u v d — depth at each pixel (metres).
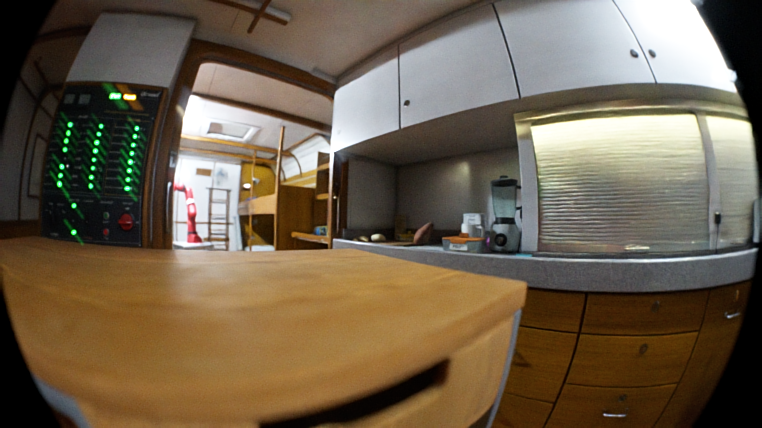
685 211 0.313
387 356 0.137
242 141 2.697
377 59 1.202
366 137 1.232
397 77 1.087
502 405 0.637
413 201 1.806
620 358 0.366
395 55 1.102
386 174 1.848
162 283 0.192
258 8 0.736
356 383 0.123
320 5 0.821
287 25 0.930
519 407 0.586
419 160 1.731
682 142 0.303
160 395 0.058
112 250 0.273
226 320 0.148
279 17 0.824
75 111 0.322
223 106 1.724
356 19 0.935
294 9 0.824
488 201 1.382
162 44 0.602
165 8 0.524
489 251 1.075
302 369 0.106
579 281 0.527
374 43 1.132
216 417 0.073
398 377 0.142
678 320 0.220
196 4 0.601
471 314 0.190
